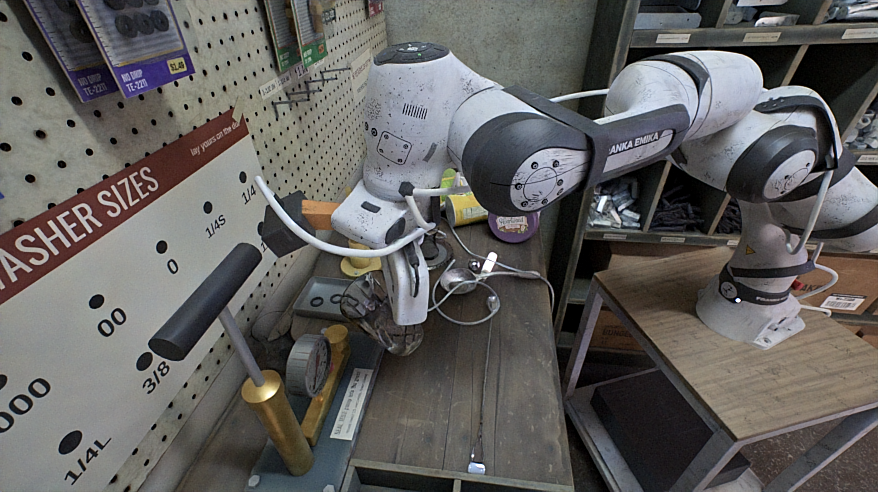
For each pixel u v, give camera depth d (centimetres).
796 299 88.7
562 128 33.2
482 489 44.2
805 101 52.8
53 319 32.3
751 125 50.4
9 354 29.7
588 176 36.0
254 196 58.2
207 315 29.4
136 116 38.5
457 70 36.6
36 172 30.7
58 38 30.3
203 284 30.9
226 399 57.9
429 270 81.2
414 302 42.2
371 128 37.4
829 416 76.1
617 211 132.5
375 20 110.6
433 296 74.3
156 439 43.2
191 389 47.8
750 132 49.9
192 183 45.9
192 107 45.4
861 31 86.5
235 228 54.2
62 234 32.6
